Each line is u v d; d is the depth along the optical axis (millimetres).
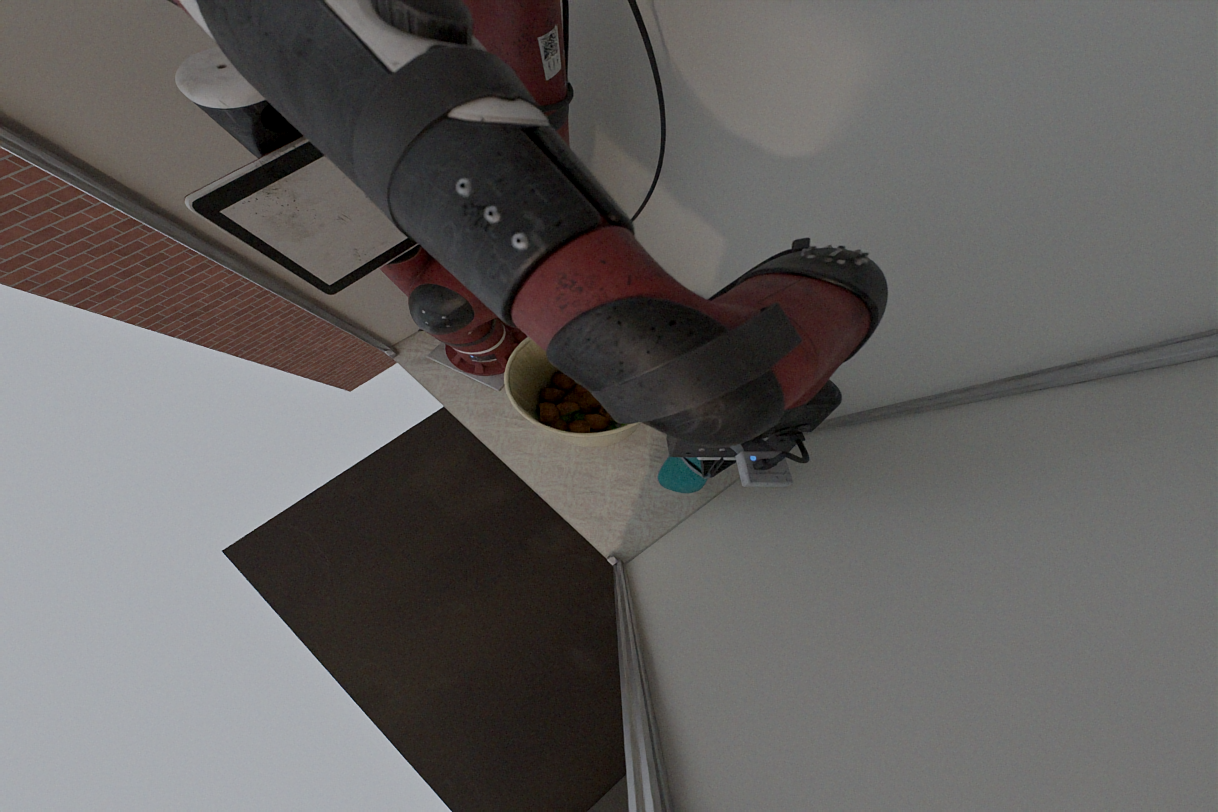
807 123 329
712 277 601
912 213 328
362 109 117
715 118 384
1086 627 160
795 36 287
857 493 398
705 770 212
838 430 652
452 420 1661
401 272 487
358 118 119
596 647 1394
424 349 874
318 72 117
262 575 1468
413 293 510
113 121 347
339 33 111
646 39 278
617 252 121
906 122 282
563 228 116
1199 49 183
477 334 667
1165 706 126
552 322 136
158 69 337
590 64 438
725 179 435
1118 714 131
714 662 293
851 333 177
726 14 306
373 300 723
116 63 321
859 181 337
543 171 116
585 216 117
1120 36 195
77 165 357
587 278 121
